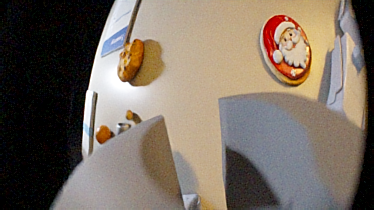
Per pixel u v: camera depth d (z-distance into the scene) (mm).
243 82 153
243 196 50
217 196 152
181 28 223
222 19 179
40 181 2277
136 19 322
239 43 161
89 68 2857
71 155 905
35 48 1854
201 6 204
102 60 432
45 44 2266
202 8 203
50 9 1999
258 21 144
